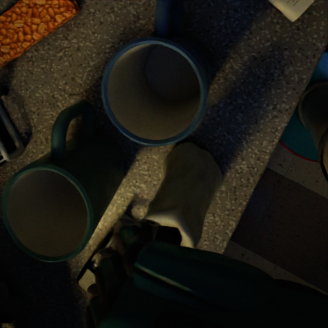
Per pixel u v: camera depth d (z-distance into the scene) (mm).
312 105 929
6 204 295
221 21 342
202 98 257
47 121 384
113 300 103
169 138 264
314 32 327
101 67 368
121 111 283
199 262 97
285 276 1265
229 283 91
